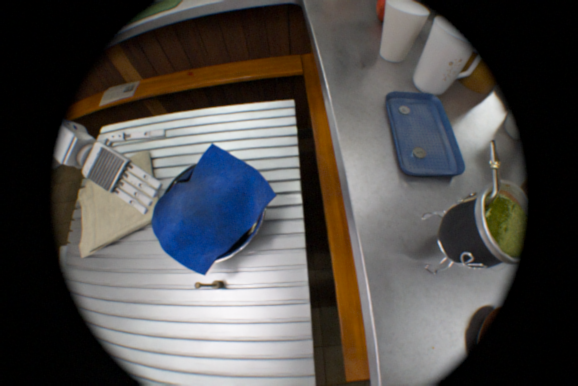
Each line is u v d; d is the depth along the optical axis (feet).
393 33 1.134
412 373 0.680
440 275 0.812
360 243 0.888
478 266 0.604
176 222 1.310
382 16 1.448
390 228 0.903
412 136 1.070
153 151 1.980
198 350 1.313
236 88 3.495
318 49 1.408
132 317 1.443
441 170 0.985
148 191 1.281
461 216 0.620
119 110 3.571
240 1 1.922
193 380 1.235
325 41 1.444
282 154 1.866
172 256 1.270
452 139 1.018
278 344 1.310
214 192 1.395
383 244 0.879
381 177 0.998
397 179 0.989
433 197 0.943
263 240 1.582
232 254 1.285
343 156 1.055
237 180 1.463
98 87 2.993
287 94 3.703
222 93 3.560
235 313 1.399
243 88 3.506
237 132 1.993
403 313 0.770
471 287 0.779
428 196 0.947
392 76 1.265
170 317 1.404
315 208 4.266
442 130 1.073
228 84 3.402
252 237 1.317
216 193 1.390
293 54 2.994
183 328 1.372
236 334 1.346
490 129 1.076
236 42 2.742
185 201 1.336
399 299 0.792
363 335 1.616
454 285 0.791
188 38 2.591
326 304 3.581
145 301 1.488
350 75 1.282
